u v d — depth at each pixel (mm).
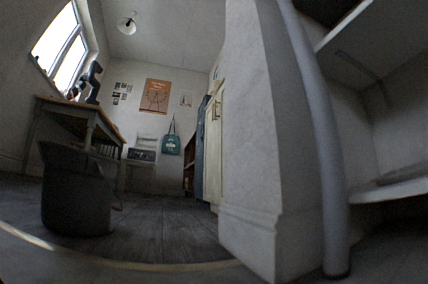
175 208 1149
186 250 371
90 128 1092
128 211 774
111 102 2502
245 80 505
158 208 1056
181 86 3177
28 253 88
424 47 309
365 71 449
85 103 1099
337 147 273
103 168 403
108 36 2350
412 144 349
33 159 869
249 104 456
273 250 228
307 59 363
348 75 484
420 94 339
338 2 586
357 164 399
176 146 2654
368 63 421
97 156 384
